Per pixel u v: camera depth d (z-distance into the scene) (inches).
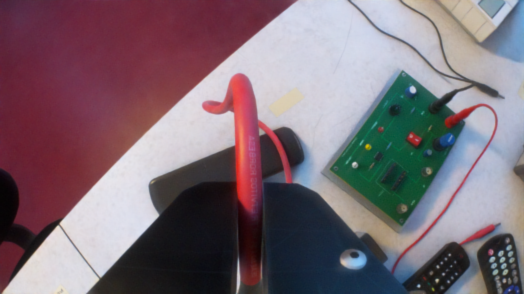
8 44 59.85
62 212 51.49
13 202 23.72
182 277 2.60
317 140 16.88
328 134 16.93
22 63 58.40
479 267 15.07
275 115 17.20
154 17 59.00
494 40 18.02
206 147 16.96
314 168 16.59
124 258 2.74
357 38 18.08
